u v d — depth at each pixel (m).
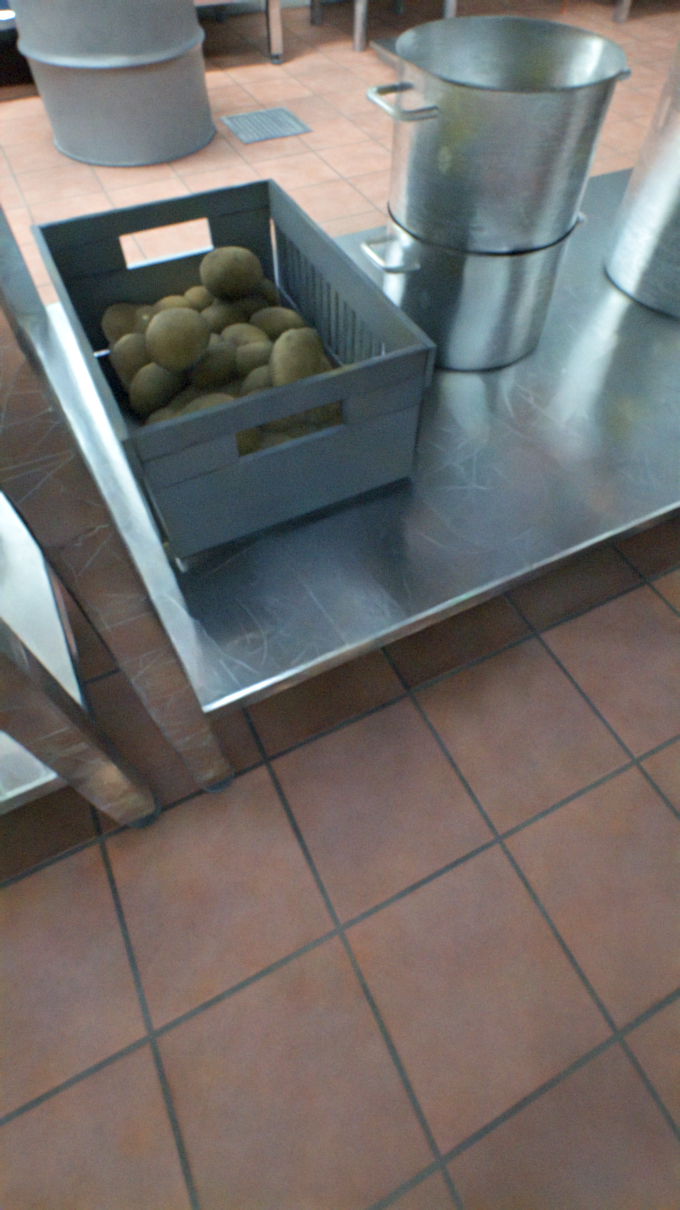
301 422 0.627
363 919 0.615
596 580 0.859
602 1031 0.565
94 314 0.760
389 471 0.654
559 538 0.641
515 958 0.597
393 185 0.697
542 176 0.616
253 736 0.724
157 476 0.515
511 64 0.710
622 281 0.909
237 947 0.600
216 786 0.679
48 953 0.596
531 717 0.741
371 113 1.852
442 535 0.642
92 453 0.708
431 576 0.611
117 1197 0.499
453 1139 0.521
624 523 0.654
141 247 1.378
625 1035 0.563
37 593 0.595
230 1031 0.562
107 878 0.635
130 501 0.666
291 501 0.618
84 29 1.389
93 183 1.562
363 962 0.594
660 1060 0.553
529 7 2.540
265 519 0.621
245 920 0.614
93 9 1.363
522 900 0.627
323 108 1.872
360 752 0.714
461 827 0.667
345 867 0.643
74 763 0.486
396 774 0.700
